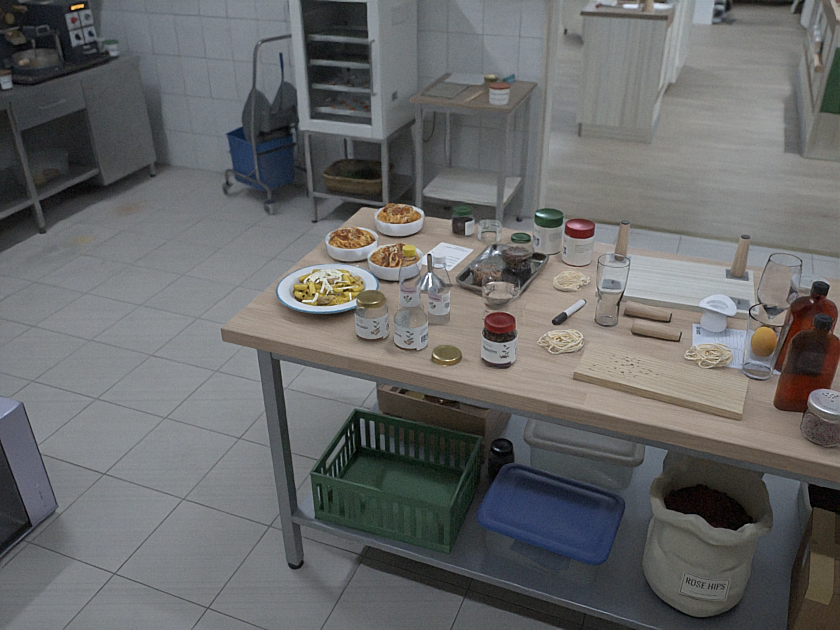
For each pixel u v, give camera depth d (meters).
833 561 1.733
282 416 2.014
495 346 1.651
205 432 2.849
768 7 10.682
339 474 2.276
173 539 2.399
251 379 3.138
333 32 4.073
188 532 2.424
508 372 1.670
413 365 1.697
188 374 3.173
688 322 1.841
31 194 4.272
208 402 3.007
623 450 2.198
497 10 4.034
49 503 2.466
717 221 4.441
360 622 2.130
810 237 4.241
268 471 2.662
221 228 4.437
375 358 1.723
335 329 1.832
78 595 2.220
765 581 1.959
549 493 2.054
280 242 4.264
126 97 4.780
